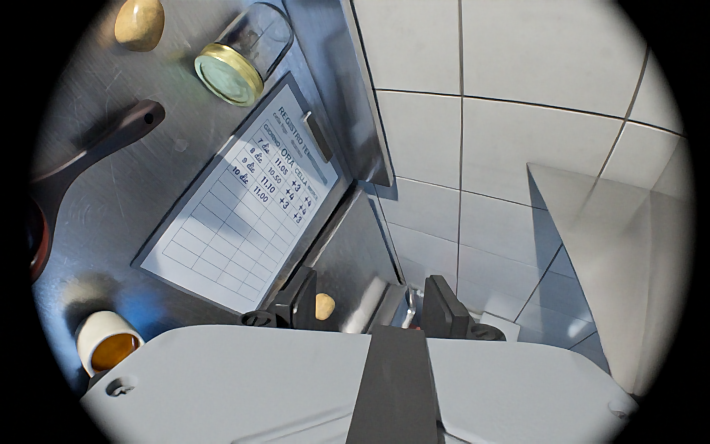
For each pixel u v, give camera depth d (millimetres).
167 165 296
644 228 316
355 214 639
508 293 783
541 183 392
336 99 463
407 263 959
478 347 57
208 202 347
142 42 209
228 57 259
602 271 305
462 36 324
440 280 124
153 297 318
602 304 286
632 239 314
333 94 457
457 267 811
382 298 947
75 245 236
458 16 307
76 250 237
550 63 297
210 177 340
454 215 618
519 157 420
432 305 116
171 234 316
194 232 341
